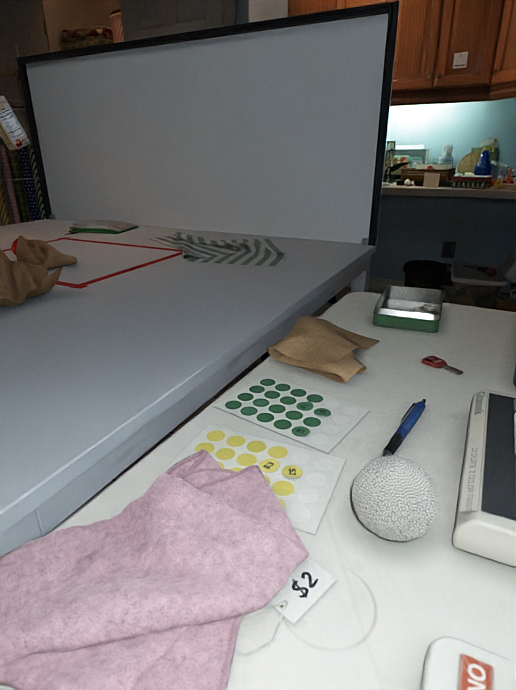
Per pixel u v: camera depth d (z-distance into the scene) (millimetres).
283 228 1473
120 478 404
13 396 531
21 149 3149
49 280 869
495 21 2356
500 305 2386
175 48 1431
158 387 547
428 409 505
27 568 302
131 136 1622
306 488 388
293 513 361
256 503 354
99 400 520
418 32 2534
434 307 807
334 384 561
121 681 231
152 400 519
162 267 1114
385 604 289
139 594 268
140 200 1702
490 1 2346
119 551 320
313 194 1388
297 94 1308
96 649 256
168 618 260
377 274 3449
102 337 697
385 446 443
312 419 487
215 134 1469
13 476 399
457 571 311
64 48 3690
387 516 312
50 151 1827
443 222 3102
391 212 3245
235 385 562
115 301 864
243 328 726
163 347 659
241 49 1337
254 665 256
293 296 882
